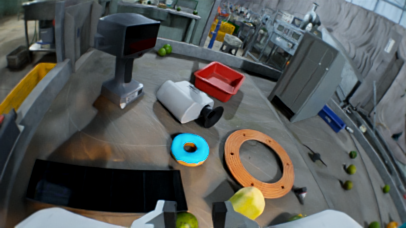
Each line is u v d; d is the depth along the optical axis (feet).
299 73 2.172
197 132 1.608
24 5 2.698
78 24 1.582
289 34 8.983
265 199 1.223
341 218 0.205
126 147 1.204
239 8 15.322
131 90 1.535
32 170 0.629
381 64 3.711
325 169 1.786
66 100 1.288
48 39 4.742
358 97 4.861
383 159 3.532
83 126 1.175
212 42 10.441
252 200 0.943
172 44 2.899
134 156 1.172
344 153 2.331
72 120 1.165
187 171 1.236
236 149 1.497
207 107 1.652
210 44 10.545
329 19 9.644
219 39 16.201
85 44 2.030
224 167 1.379
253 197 0.959
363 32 6.963
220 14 8.974
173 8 6.144
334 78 2.160
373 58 6.692
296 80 2.231
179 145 1.280
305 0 12.029
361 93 4.721
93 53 2.127
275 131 2.078
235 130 1.822
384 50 3.474
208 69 2.525
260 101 2.610
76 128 1.129
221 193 1.169
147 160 1.189
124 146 1.204
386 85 4.884
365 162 2.411
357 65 7.859
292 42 9.035
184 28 7.211
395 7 4.048
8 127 0.500
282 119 2.406
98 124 1.257
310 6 11.614
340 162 2.048
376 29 5.881
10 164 0.526
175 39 7.502
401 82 4.761
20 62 3.933
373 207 1.380
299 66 2.163
